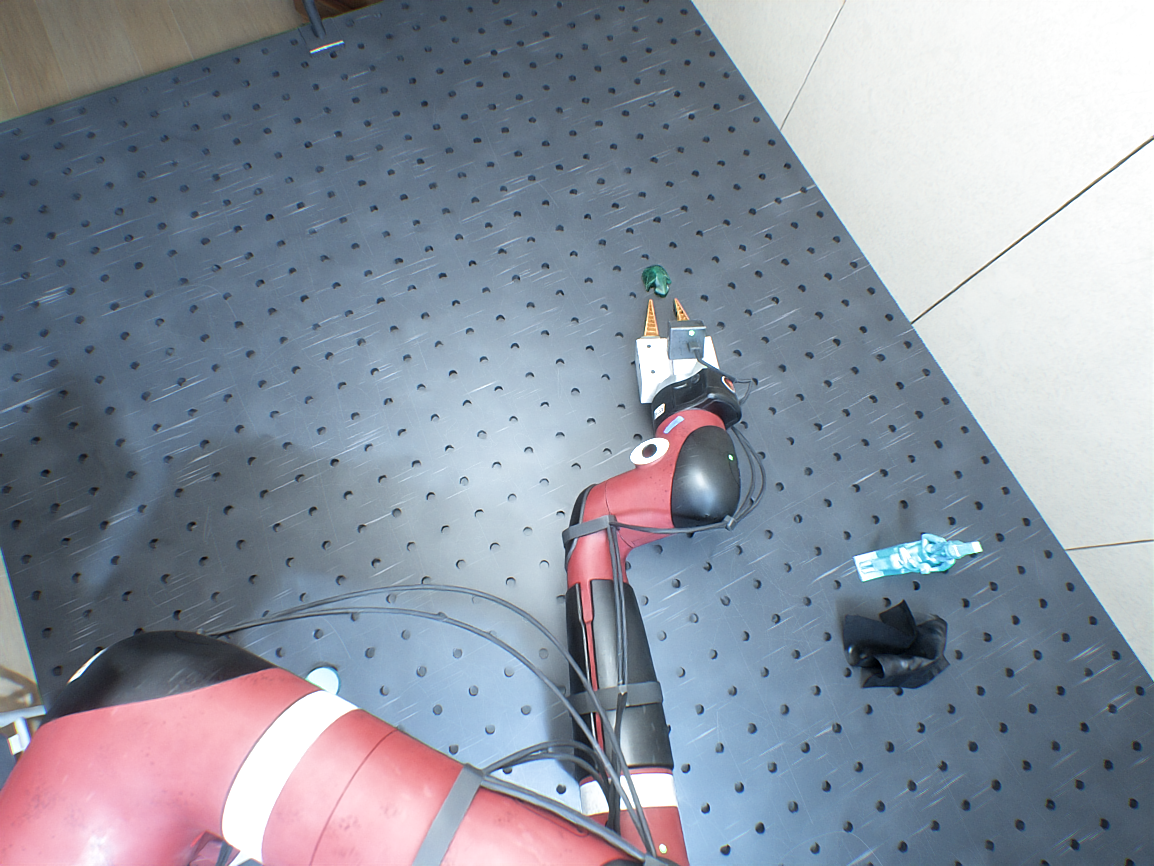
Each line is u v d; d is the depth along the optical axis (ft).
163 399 2.897
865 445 3.063
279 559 2.735
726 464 2.183
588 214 3.294
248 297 3.057
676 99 3.521
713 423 2.324
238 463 2.837
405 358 3.051
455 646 2.680
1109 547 3.128
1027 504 2.995
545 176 3.337
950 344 3.481
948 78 2.818
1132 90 2.222
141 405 2.884
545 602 2.749
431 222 3.224
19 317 2.964
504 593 2.750
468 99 3.442
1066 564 2.926
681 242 3.275
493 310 3.111
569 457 2.931
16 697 5.058
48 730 1.396
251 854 1.330
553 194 3.310
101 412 2.865
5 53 6.696
